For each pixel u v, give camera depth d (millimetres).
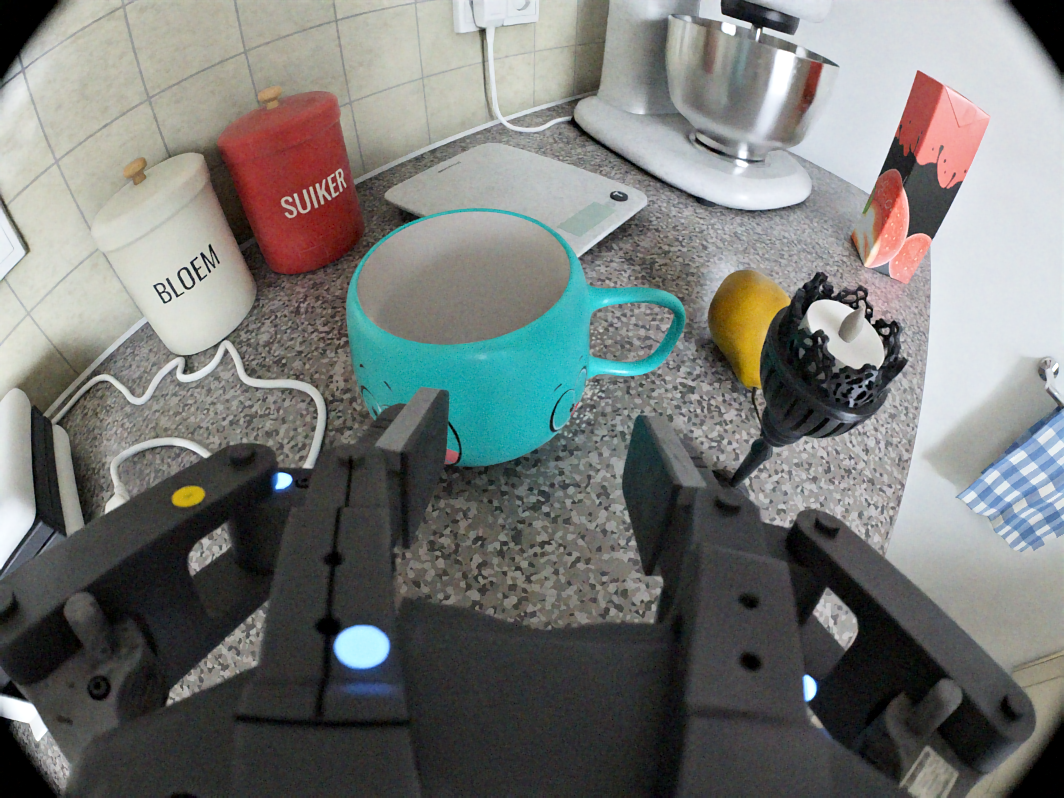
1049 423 373
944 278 495
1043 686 438
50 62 114
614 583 217
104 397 281
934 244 480
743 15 303
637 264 366
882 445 263
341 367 299
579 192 404
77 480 232
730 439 267
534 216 376
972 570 687
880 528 226
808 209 455
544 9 474
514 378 175
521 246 233
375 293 216
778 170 438
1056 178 241
